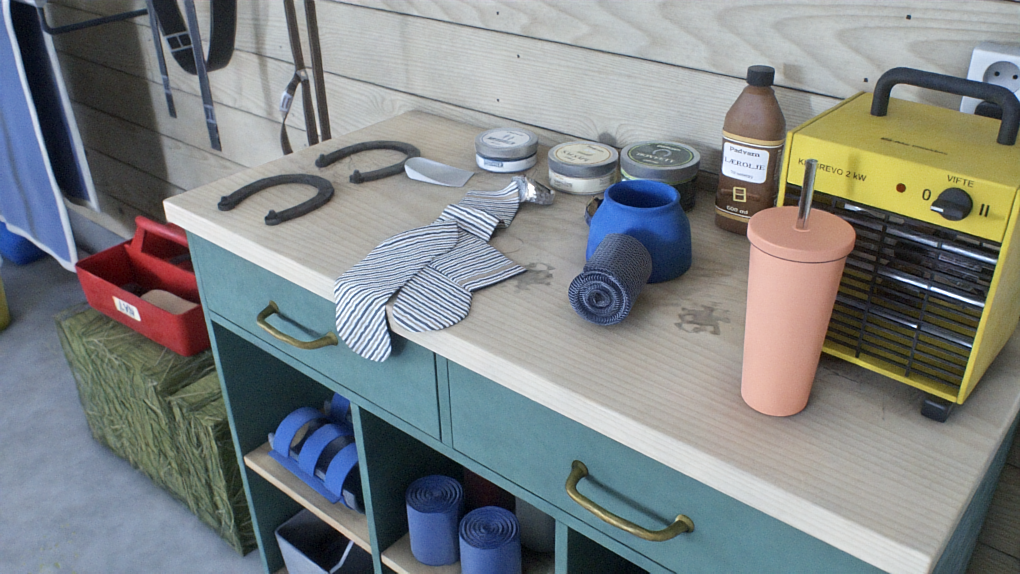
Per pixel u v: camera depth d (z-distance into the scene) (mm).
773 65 1139
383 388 1125
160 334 1834
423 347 1029
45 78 2030
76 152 2088
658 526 886
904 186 756
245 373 1478
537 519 1296
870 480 746
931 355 804
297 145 1921
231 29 1736
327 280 1073
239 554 1824
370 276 1065
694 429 810
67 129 2065
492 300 1018
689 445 791
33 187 2138
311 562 1569
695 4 1176
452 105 1560
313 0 1526
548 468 966
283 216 1208
